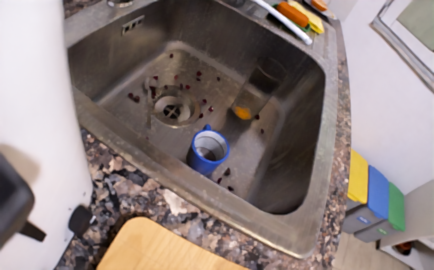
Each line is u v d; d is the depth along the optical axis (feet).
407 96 3.079
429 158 3.430
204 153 1.459
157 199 0.694
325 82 1.477
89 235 0.550
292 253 0.708
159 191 0.711
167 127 1.502
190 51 2.000
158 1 1.416
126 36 1.343
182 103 1.745
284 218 0.787
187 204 0.717
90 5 1.167
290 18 1.853
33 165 0.243
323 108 1.272
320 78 1.589
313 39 1.920
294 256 0.706
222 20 1.753
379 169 4.323
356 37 3.050
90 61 1.149
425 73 2.756
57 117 0.280
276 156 1.534
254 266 0.657
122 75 1.554
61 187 0.353
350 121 1.325
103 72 1.333
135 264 0.511
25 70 0.174
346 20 2.962
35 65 0.190
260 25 1.660
